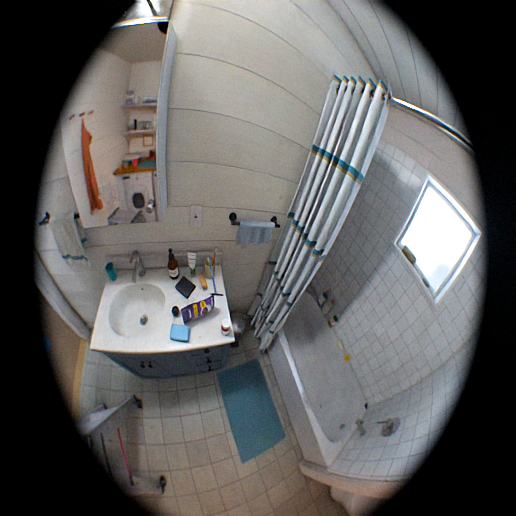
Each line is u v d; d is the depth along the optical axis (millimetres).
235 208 802
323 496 446
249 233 840
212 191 683
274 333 1117
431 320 449
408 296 660
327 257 1510
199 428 768
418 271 635
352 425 705
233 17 230
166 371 769
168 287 715
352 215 1178
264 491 511
